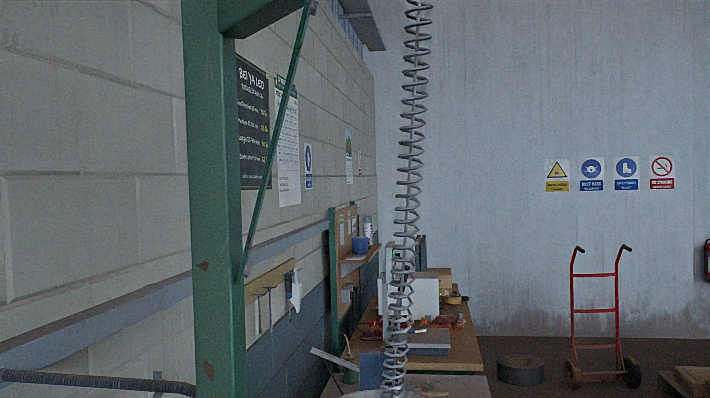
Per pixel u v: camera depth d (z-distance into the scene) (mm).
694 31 6059
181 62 1542
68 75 1068
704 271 6037
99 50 1166
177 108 1509
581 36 6202
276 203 2420
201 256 705
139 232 1309
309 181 3044
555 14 6227
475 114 6379
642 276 6226
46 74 1008
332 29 3871
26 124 956
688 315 6183
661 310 6216
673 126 6122
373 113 6363
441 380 2577
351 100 4691
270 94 2370
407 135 6485
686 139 6112
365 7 4010
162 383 790
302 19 540
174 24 1507
